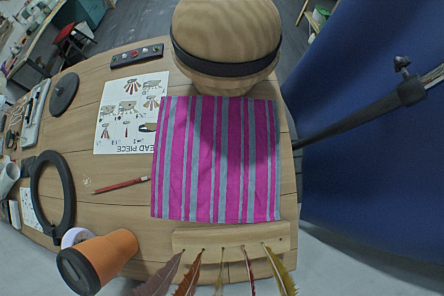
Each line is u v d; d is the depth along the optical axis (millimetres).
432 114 72
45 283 131
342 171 331
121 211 296
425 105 82
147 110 335
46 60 1011
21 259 144
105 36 1342
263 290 248
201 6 144
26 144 302
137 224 291
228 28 153
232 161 314
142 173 311
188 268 274
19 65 466
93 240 184
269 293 233
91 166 313
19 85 667
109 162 315
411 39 73
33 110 328
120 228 288
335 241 371
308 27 1349
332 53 279
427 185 87
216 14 144
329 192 395
